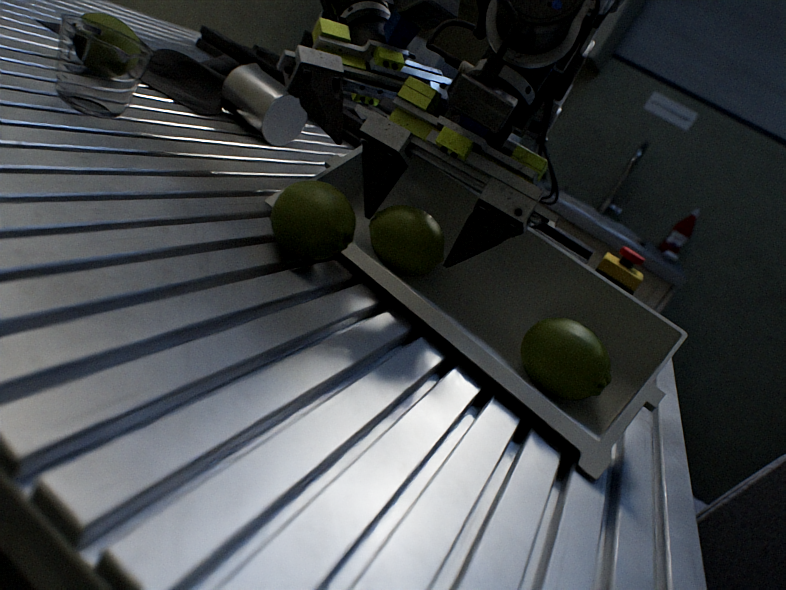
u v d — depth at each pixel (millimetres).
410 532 240
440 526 253
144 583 168
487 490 314
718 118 2291
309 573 199
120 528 192
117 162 419
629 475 388
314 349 329
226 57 741
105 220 339
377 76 539
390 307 465
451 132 444
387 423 322
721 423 2465
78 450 208
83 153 404
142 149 465
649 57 2363
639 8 2327
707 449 2506
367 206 487
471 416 376
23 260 269
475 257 516
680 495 400
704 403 2482
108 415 215
